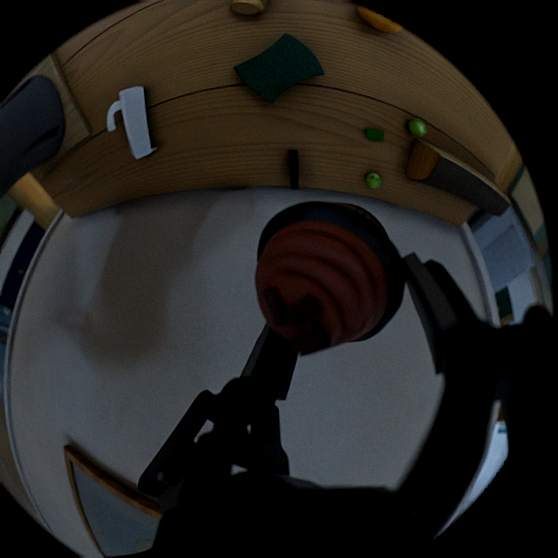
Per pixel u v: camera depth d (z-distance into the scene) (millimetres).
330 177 257
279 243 58
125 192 327
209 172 285
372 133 154
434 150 103
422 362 172
